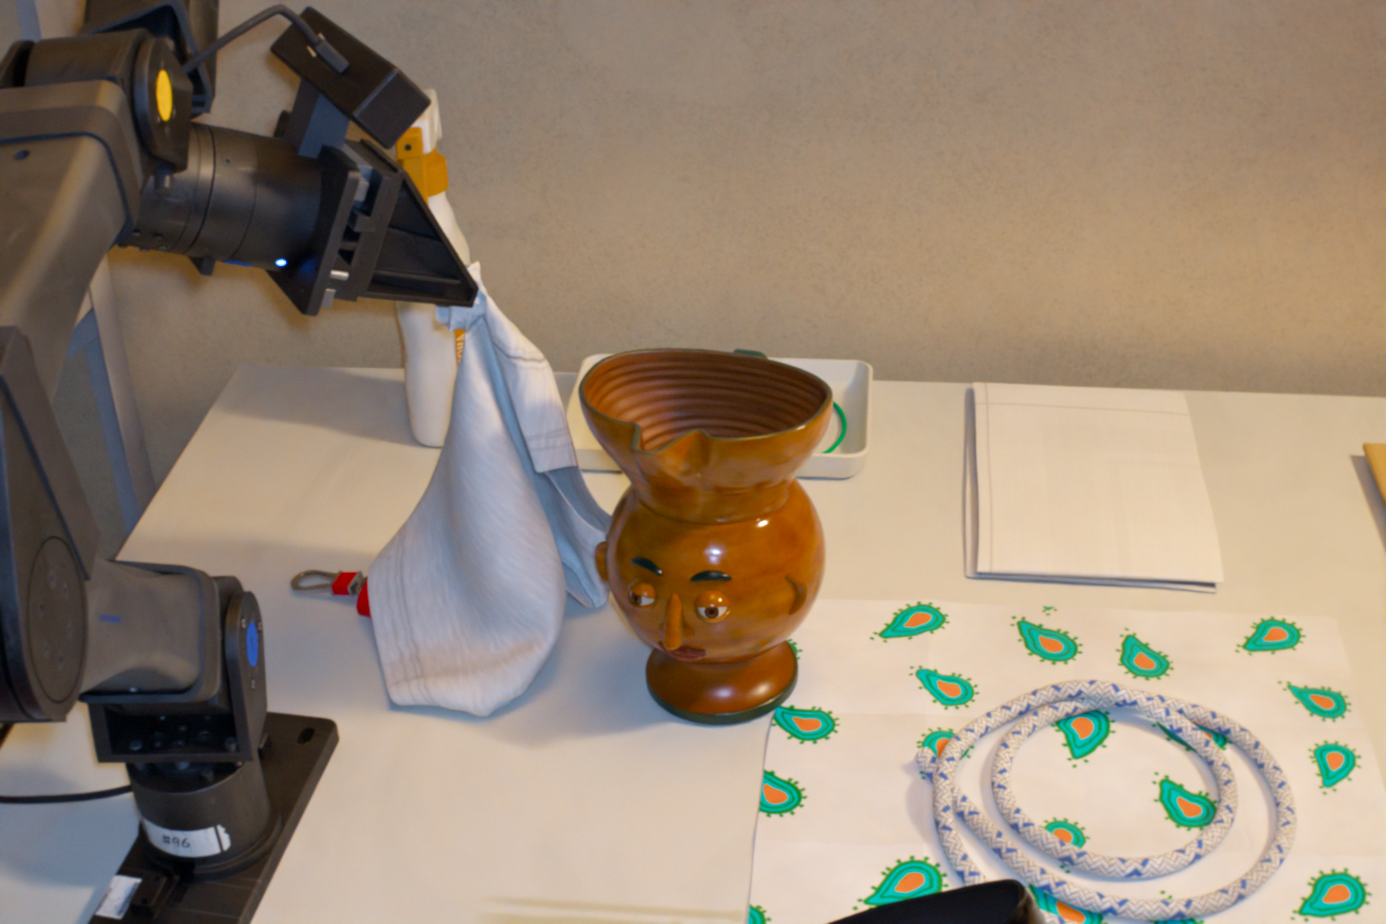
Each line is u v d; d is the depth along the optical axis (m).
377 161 0.832
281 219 0.797
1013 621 0.990
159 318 1.312
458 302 0.890
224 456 1.177
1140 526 1.049
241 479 1.151
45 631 0.539
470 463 0.932
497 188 1.223
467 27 1.161
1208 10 1.092
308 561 1.068
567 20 1.151
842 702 0.937
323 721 0.924
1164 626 0.980
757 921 0.804
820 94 1.158
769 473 0.836
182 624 0.716
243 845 0.828
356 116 0.759
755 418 0.903
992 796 0.870
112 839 0.864
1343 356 1.211
